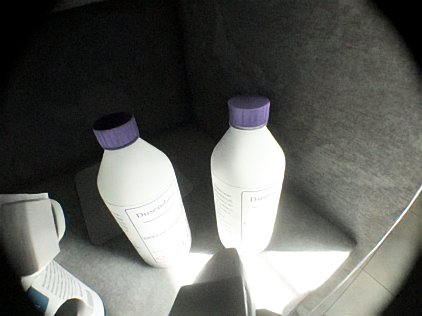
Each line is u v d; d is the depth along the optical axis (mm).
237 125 192
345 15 192
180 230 271
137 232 231
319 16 217
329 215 334
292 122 326
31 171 471
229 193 221
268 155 202
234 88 420
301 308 552
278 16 264
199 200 402
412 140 185
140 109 563
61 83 424
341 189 293
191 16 440
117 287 278
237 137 201
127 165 194
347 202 292
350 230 305
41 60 377
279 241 318
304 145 324
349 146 257
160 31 487
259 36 308
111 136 178
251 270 286
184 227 283
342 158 273
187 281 281
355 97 224
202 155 522
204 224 357
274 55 300
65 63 409
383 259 668
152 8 449
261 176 200
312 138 305
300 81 282
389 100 192
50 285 158
